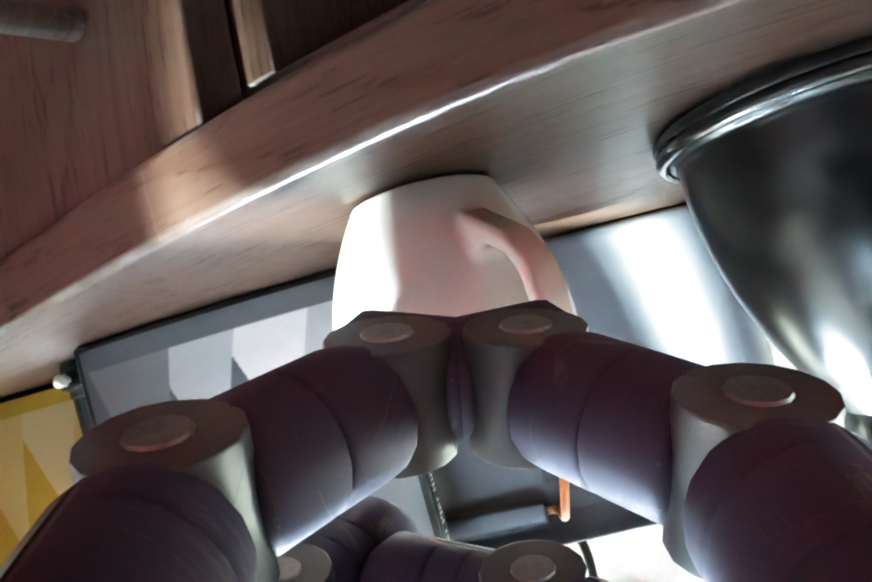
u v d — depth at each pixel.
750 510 0.074
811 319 0.189
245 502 0.084
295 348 0.297
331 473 0.095
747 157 0.176
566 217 0.325
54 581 0.056
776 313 0.199
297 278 0.296
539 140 0.181
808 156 0.163
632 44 0.127
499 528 0.368
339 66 0.145
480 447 0.120
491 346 0.111
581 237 0.368
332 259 0.275
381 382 0.105
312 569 0.137
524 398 0.108
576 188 0.260
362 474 0.101
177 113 0.180
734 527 0.075
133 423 0.085
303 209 0.186
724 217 0.193
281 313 0.295
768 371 0.099
